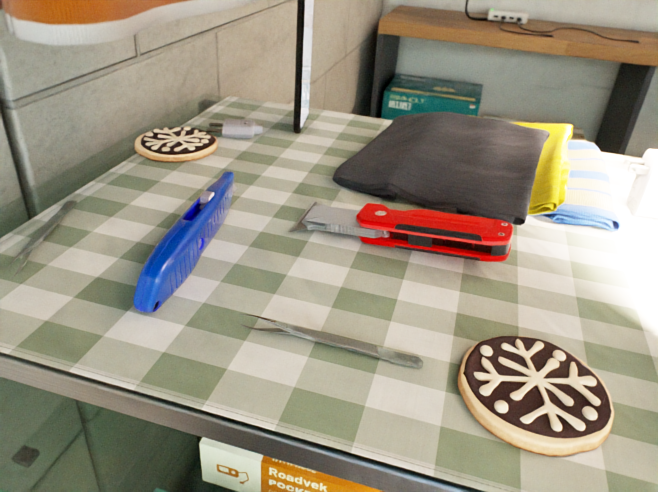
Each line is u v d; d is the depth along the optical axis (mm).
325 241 439
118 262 397
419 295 384
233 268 399
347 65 1623
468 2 1864
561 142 578
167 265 345
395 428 284
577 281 411
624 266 434
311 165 565
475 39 1592
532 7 1818
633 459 277
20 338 324
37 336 326
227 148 590
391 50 1856
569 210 485
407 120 631
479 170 519
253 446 294
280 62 1081
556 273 419
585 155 587
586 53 1528
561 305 384
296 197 501
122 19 151
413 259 424
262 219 463
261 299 370
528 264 428
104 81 585
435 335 349
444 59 1977
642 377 328
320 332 337
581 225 485
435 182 506
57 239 418
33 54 486
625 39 1603
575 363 321
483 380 305
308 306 366
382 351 329
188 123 648
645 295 401
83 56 547
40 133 512
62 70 523
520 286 401
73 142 557
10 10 142
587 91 1895
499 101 1994
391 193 499
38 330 331
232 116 678
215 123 626
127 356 317
